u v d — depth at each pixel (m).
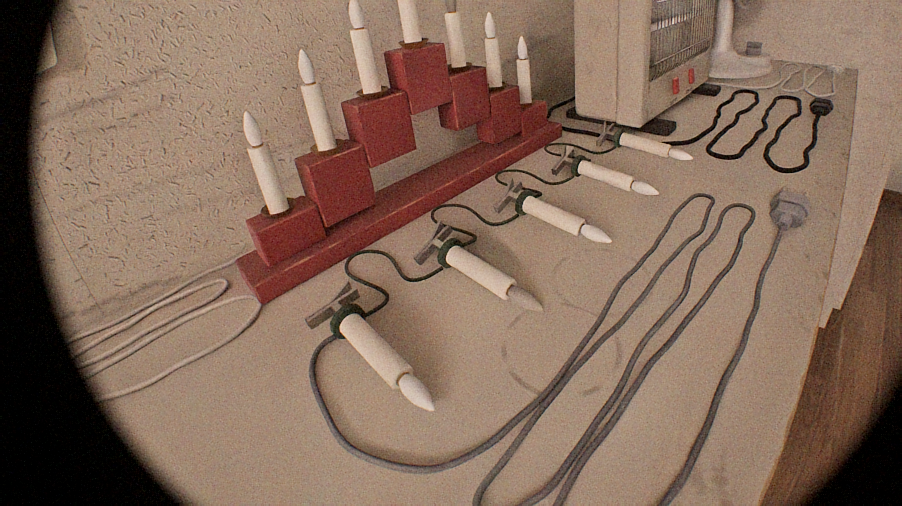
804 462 0.774
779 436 0.184
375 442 0.209
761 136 0.524
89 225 0.298
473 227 0.396
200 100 0.349
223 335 0.288
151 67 0.314
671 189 0.425
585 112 0.601
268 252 0.323
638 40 0.506
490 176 0.490
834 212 0.352
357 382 0.246
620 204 0.408
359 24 0.351
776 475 0.767
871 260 1.327
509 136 0.518
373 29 0.462
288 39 0.396
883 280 1.227
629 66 0.527
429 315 0.295
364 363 0.260
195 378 0.251
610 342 0.258
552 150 0.548
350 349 0.272
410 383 0.229
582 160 0.462
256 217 0.335
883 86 0.827
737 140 0.520
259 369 0.258
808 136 0.510
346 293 0.295
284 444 0.209
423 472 0.191
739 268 0.305
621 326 0.267
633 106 0.544
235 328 0.295
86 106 0.282
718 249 0.329
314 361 0.259
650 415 0.209
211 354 0.271
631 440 0.198
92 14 0.270
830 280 1.057
